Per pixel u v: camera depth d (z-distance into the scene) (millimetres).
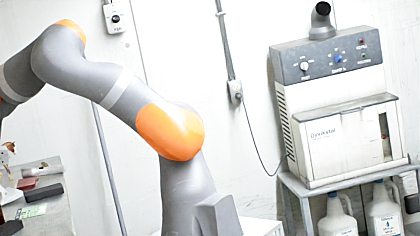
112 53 3823
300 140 3751
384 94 3856
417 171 3849
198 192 2622
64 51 2477
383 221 3979
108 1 3746
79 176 3911
